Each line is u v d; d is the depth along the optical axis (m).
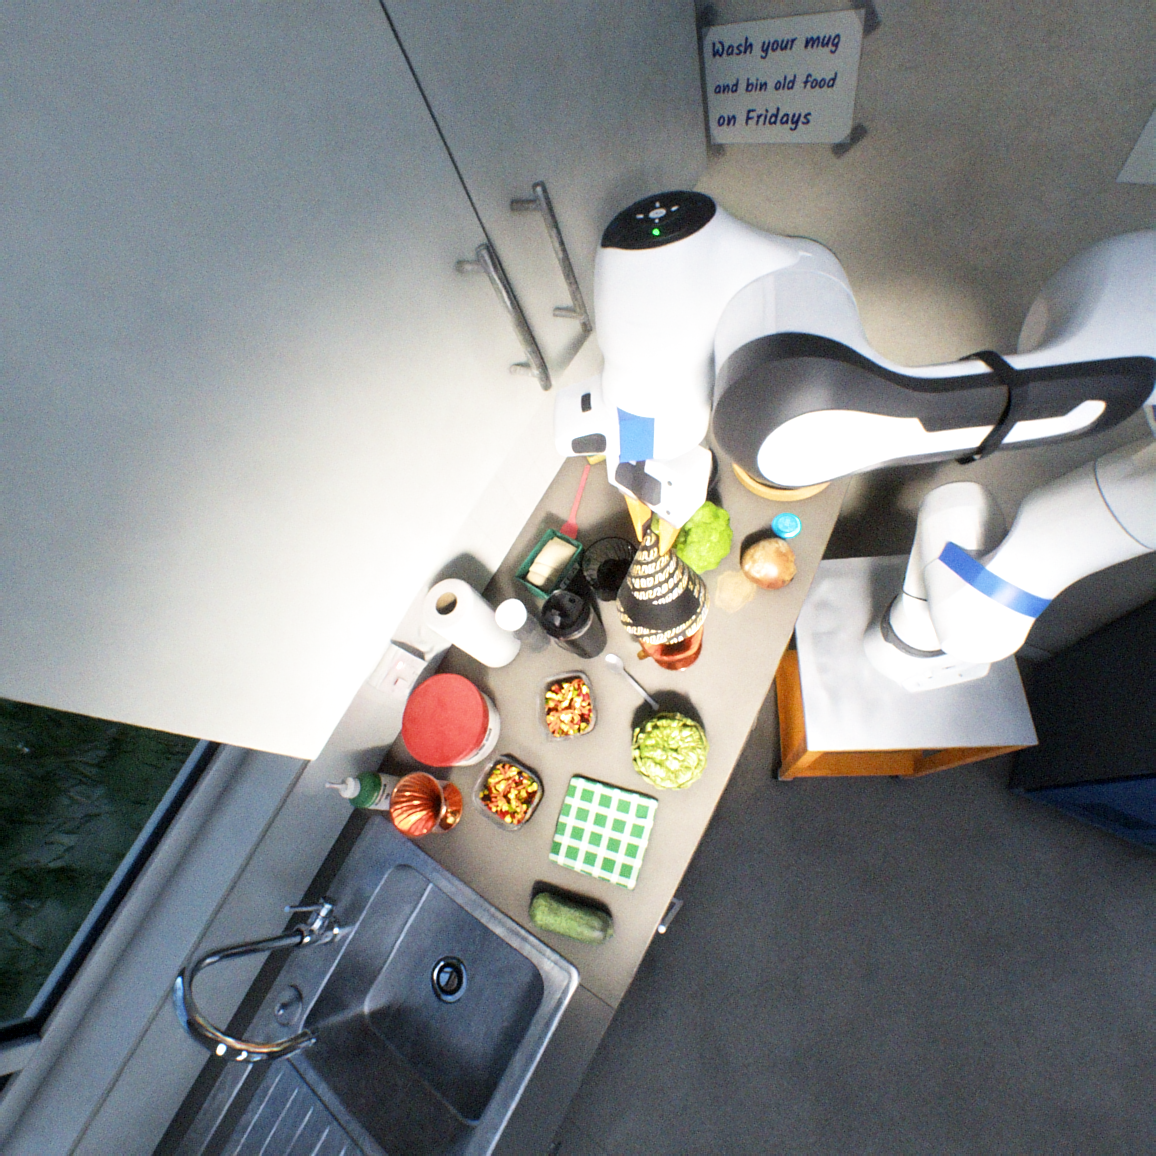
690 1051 1.360
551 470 1.226
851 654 0.955
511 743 0.992
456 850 0.930
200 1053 0.859
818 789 1.568
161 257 0.262
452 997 0.965
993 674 0.864
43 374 0.238
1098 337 0.252
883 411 0.260
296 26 0.270
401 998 0.990
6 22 0.184
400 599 0.528
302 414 0.370
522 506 1.177
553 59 0.435
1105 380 0.248
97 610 0.295
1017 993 1.207
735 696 0.911
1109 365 0.248
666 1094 1.329
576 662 1.026
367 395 0.412
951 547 0.618
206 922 0.792
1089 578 1.115
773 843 1.540
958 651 0.602
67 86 0.206
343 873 0.965
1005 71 0.512
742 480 1.077
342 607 0.466
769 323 0.281
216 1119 0.825
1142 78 0.461
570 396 0.435
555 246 0.479
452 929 1.024
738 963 1.426
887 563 1.007
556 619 0.863
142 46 0.222
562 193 0.512
